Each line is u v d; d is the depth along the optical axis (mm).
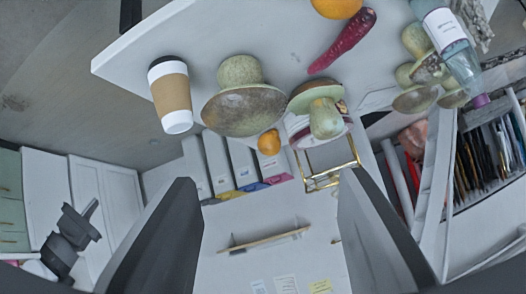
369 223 60
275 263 2760
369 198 70
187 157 2701
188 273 73
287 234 2524
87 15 1002
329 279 2594
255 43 460
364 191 74
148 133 2398
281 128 906
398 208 7012
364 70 673
